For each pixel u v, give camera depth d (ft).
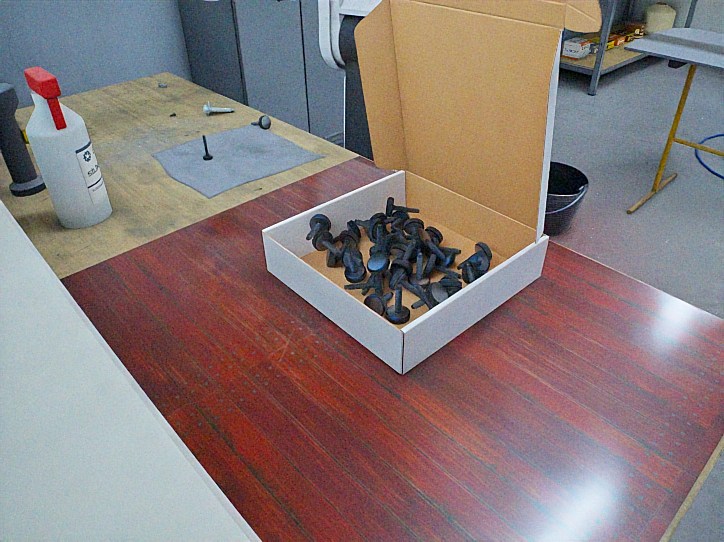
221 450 1.598
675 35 7.290
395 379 1.819
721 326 2.003
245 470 1.543
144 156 3.322
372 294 2.035
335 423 1.675
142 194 2.918
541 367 1.853
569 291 2.188
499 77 1.892
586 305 2.115
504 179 2.159
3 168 3.231
